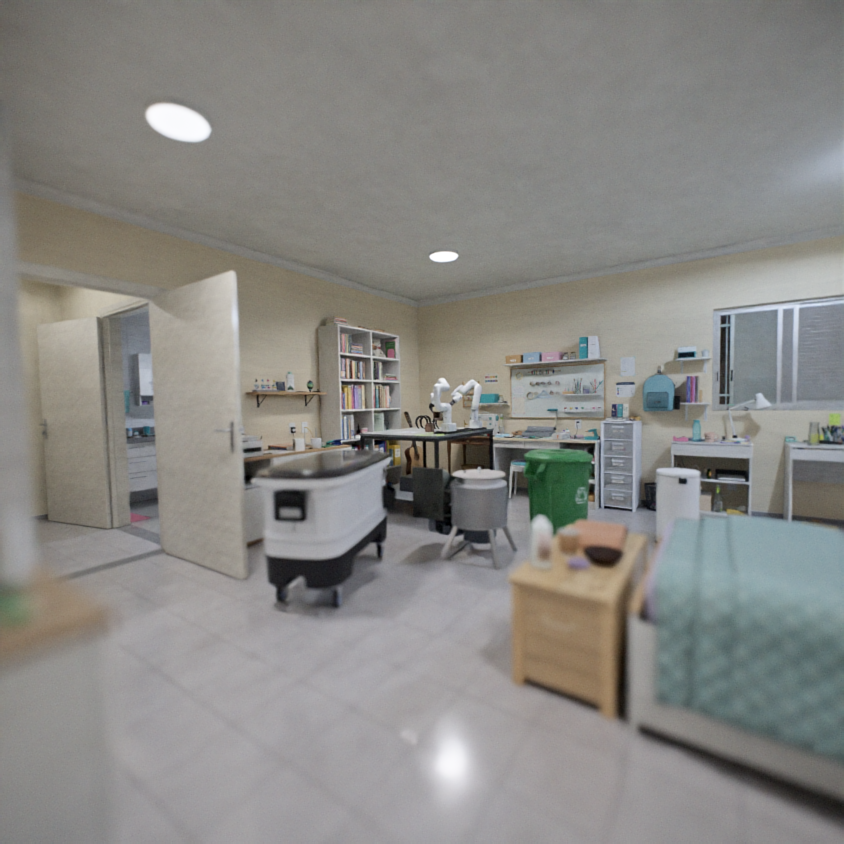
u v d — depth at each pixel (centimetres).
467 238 397.0
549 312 538.4
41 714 62.5
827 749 119.2
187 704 175.0
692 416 457.9
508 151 259.1
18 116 219.7
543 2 162.2
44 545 382.1
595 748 149.0
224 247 395.2
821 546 173.2
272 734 158.2
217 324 297.5
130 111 217.6
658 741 151.6
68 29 169.8
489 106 219.1
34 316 466.6
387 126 233.4
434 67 192.8
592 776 138.1
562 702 171.9
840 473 390.8
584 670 167.1
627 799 129.9
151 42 176.6
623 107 221.8
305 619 242.1
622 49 184.8
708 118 231.9
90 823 67.5
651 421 480.1
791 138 251.6
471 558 330.5
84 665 66.6
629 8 165.4
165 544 353.7
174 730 161.1
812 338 410.3
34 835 62.0
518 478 572.7
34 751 61.9
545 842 117.8
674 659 144.4
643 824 122.2
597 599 161.9
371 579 295.0
